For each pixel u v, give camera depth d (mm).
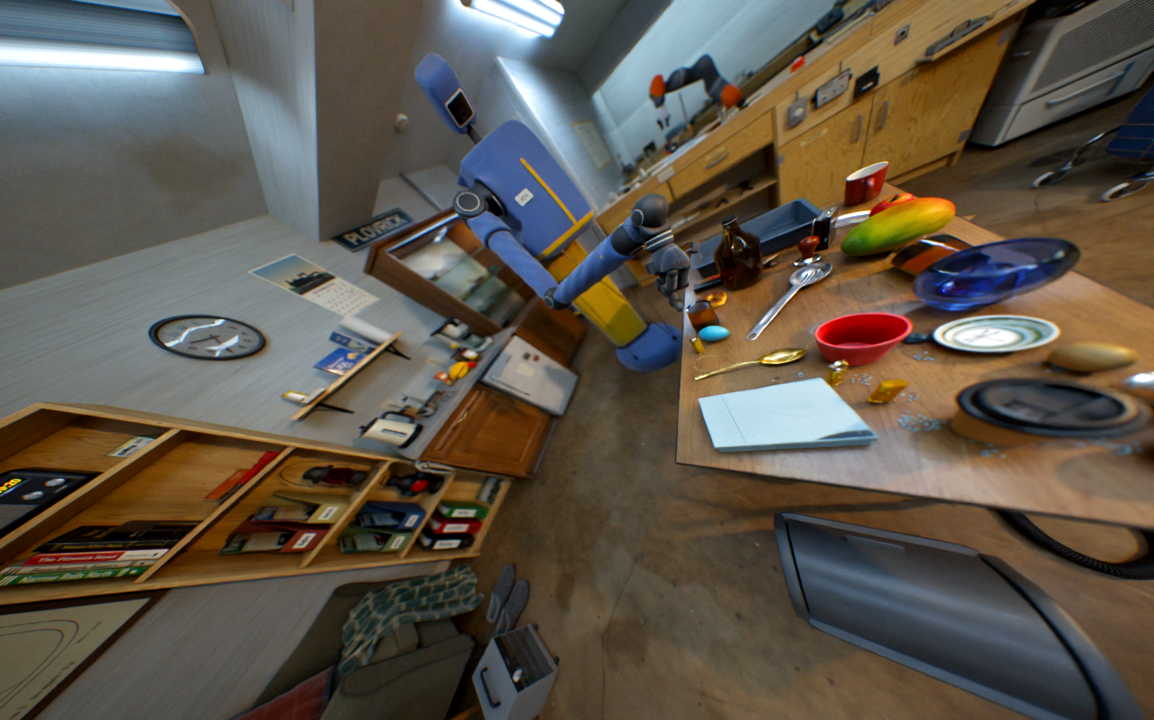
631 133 3290
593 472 1401
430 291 1567
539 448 1767
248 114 830
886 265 526
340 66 723
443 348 1817
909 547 434
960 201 1211
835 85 1201
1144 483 228
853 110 1271
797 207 792
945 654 342
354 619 1091
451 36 1158
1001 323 351
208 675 908
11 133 562
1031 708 314
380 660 850
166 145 765
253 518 933
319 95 747
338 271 1425
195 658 896
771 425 409
